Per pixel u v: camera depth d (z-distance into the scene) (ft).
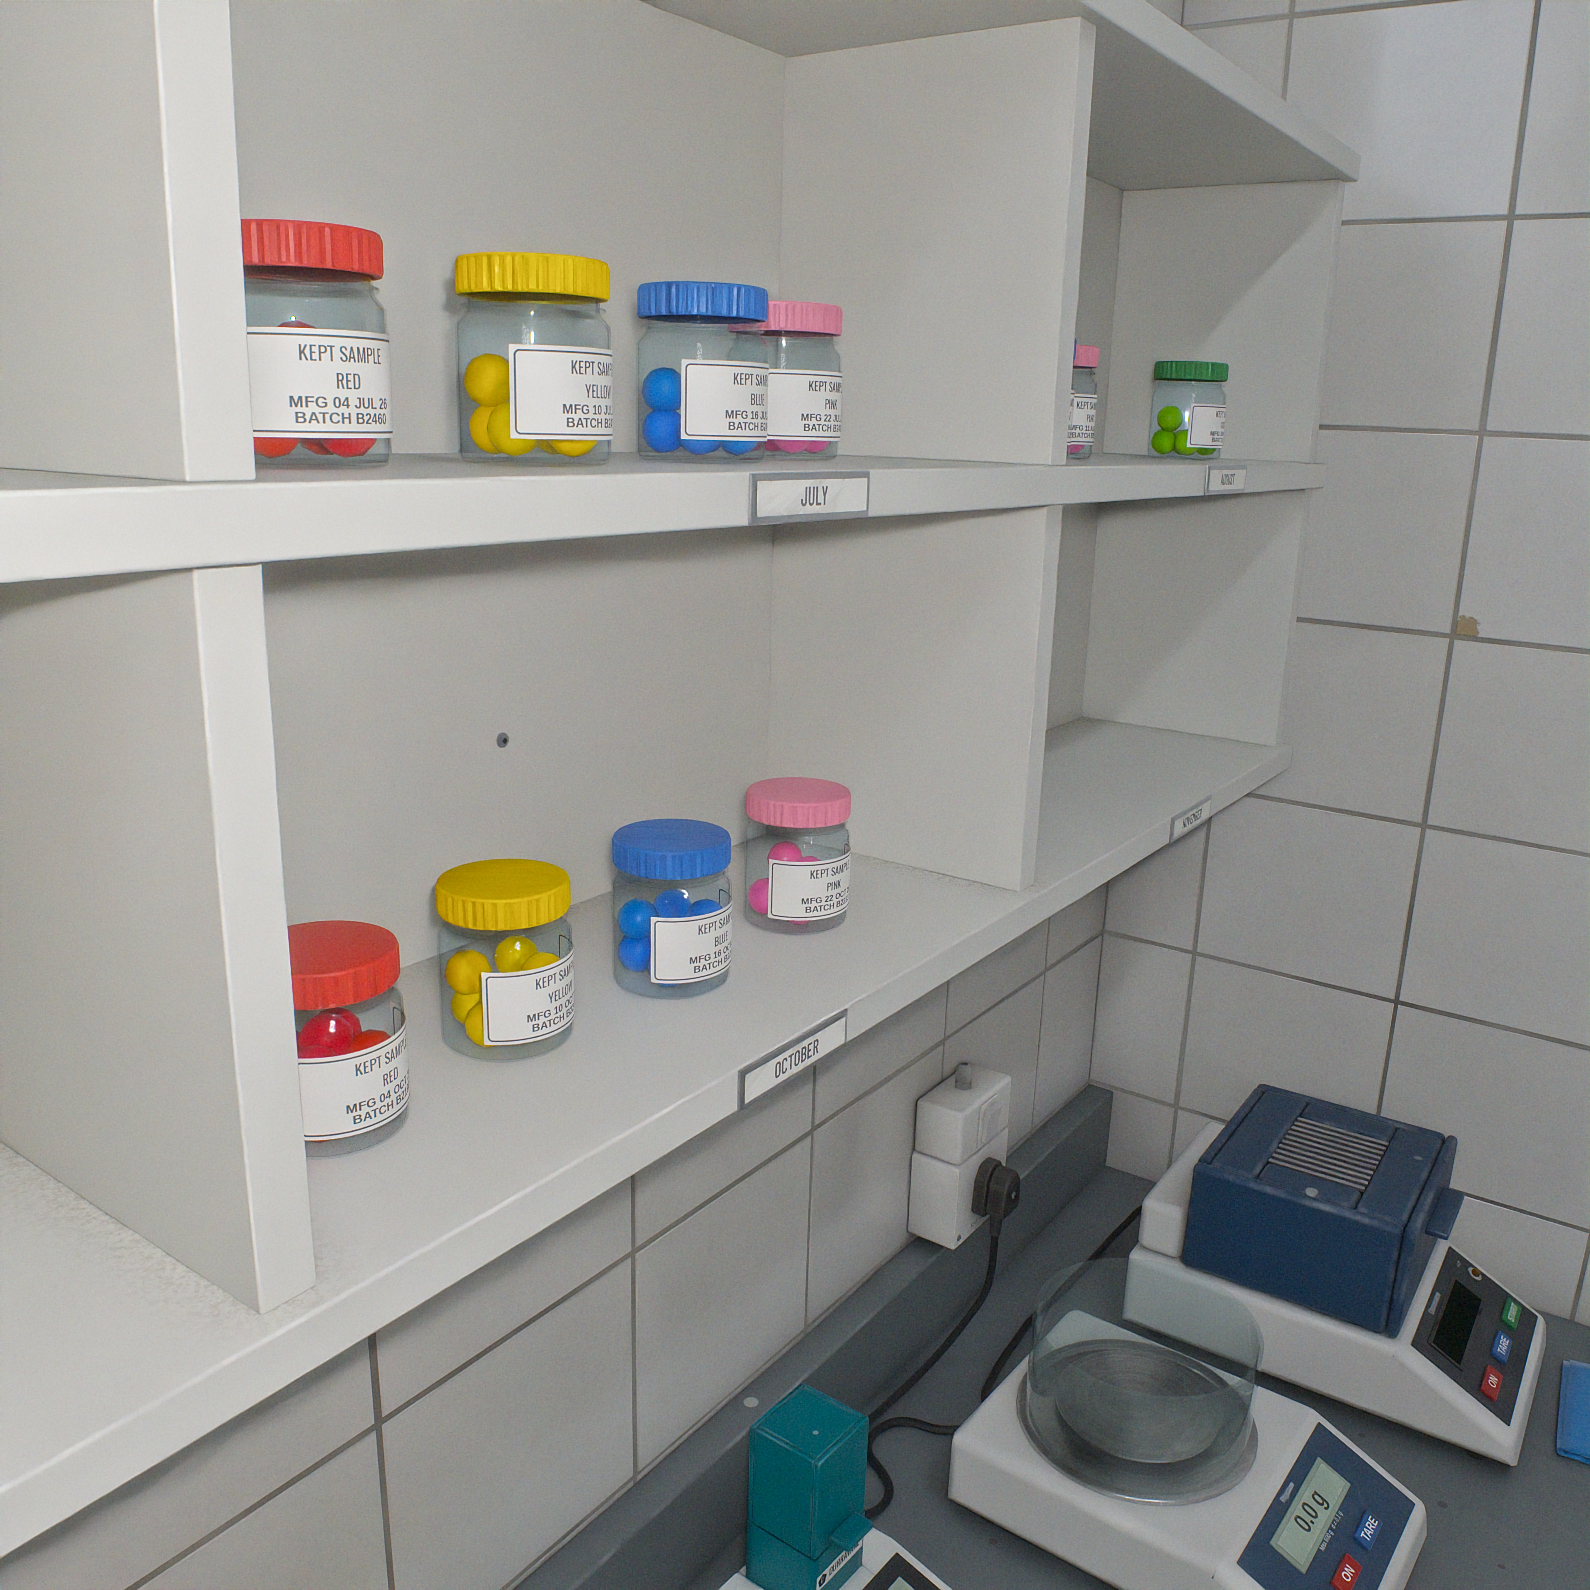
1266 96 2.863
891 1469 3.452
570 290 1.550
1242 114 2.837
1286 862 4.362
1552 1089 4.027
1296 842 4.331
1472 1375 3.556
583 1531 2.849
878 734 2.708
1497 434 3.775
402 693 2.067
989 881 2.629
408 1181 1.556
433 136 1.932
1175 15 3.982
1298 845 4.329
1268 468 3.292
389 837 2.095
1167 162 3.383
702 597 2.612
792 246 2.598
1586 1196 4.028
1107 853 2.857
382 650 2.023
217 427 1.116
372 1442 2.327
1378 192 3.818
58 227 1.142
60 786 1.330
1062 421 2.399
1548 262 3.614
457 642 2.138
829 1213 3.521
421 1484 2.446
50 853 1.371
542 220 2.125
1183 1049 4.703
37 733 1.336
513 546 2.198
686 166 2.366
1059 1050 4.645
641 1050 1.901
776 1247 3.332
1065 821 3.077
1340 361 3.970
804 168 2.549
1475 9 3.586
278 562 1.854
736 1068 1.859
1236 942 4.512
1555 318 3.632
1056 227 2.296
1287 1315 3.694
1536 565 3.781
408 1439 2.400
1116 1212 4.639
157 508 1.053
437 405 2.025
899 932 2.374
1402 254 3.816
